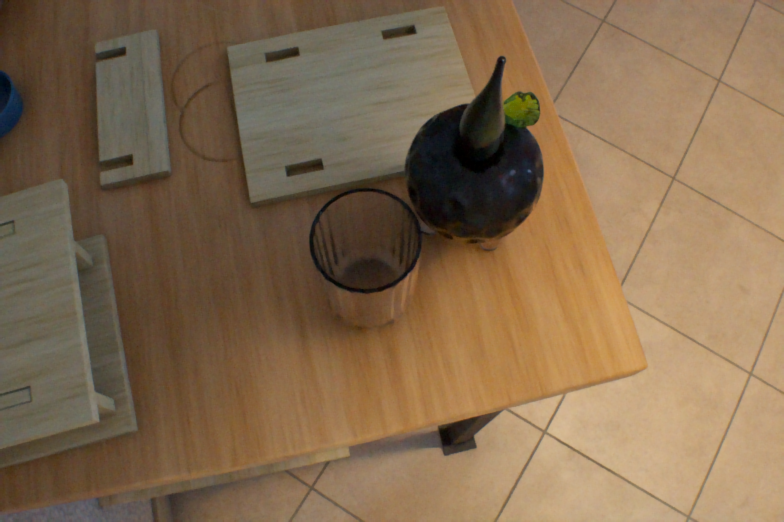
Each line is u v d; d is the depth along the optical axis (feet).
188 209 1.651
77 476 1.414
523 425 3.946
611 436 3.915
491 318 1.548
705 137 4.670
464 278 1.584
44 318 1.248
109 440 1.445
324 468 3.859
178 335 1.534
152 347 1.523
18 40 1.857
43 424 1.174
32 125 1.747
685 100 4.786
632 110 4.749
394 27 1.818
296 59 1.779
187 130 1.735
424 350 1.521
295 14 1.874
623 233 4.396
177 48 1.834
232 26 1.860
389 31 1.826
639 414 3.961
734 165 4.588
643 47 4.961
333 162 1.664
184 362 1.511
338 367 1.507
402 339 1.531
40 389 1.198
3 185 1.680
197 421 1.462
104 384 1.462
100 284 1.548
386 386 1.492
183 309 1.557
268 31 1.852
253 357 1.516
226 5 1.890
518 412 3.974
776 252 4.343
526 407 3.985
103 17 1.882
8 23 1.883
